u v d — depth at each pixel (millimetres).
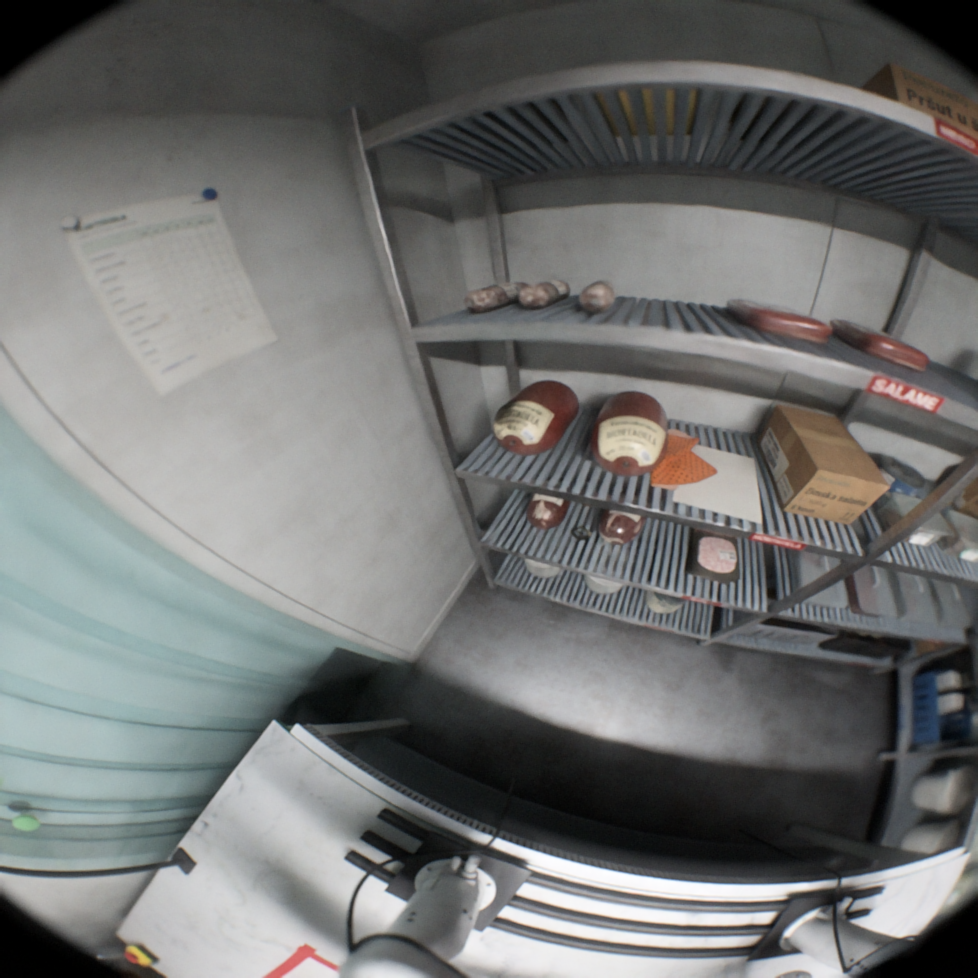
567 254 603
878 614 534
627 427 554
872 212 187
